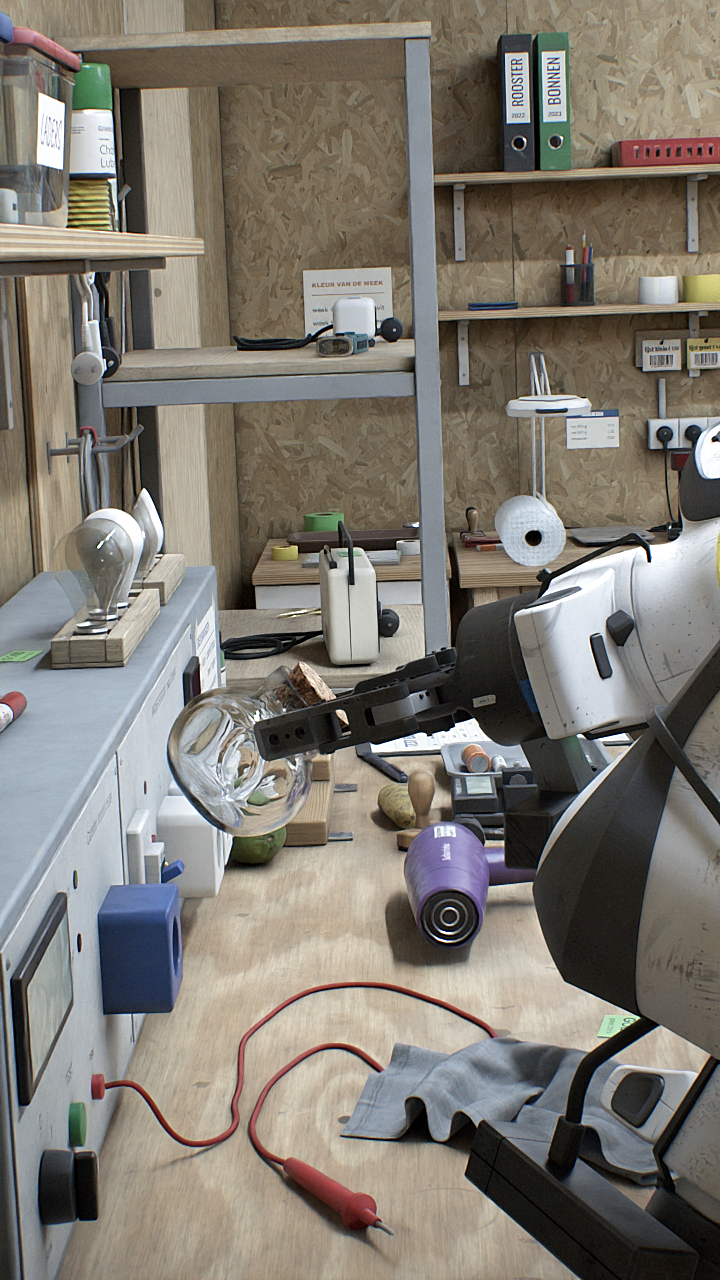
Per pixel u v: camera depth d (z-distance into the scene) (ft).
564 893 2.676
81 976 4.439
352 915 6.285
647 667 3.480
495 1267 4.072
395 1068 5.046
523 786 7.150
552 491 17.409
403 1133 4.660
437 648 9.081
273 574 15.478
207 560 14.747
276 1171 4.540
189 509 14.690
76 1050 4.344
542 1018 5.383
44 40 4.633
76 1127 4.216
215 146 16.470
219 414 16.020
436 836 6.192
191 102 14.676
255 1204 4.385
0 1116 3.635
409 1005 5.513
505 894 6.432
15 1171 3.684
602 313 16.515
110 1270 4.120
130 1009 4.718
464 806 7.153
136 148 10.655
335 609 9.290
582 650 3.425
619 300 17.143
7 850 4.101
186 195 14.338
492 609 3.674
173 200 14.345
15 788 4.588
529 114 16.196
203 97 15.595
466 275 17.134
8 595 7.461
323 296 17.175
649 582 3.490
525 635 3.404
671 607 3.462
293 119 16.957
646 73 16.845
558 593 3.501
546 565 15.392
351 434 17.363
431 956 5.891
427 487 8.968
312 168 17.017
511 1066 4.930
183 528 14.713
